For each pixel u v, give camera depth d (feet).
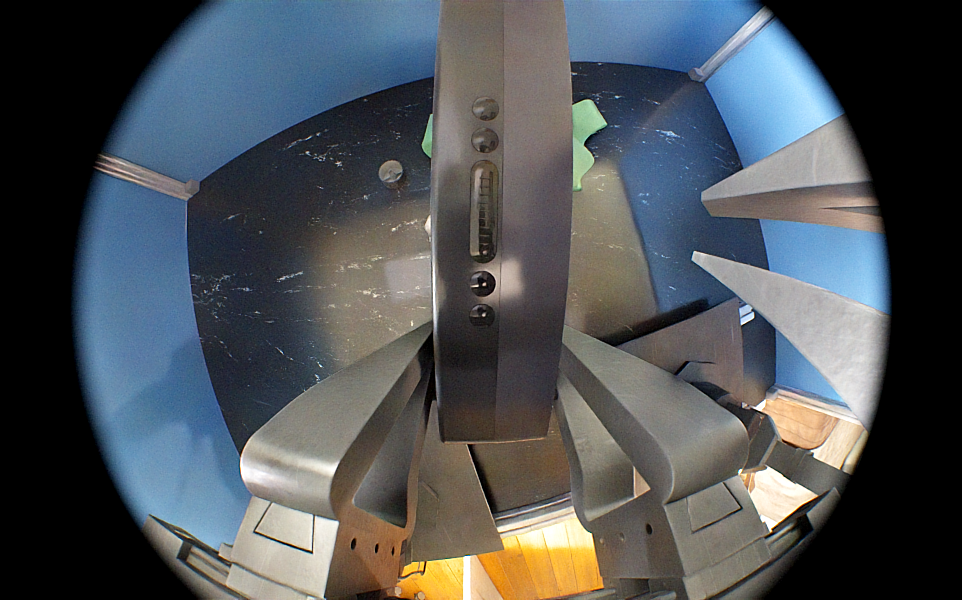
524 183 0.195
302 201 1.307
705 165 1.401
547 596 3.925
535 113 0.180
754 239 1.433
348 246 1.326
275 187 1.295
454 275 0.208
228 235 1.285
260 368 1.316
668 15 0.846
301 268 1.316
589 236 1.375
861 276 0.644
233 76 0.719
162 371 0.920
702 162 1.400
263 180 1.289
